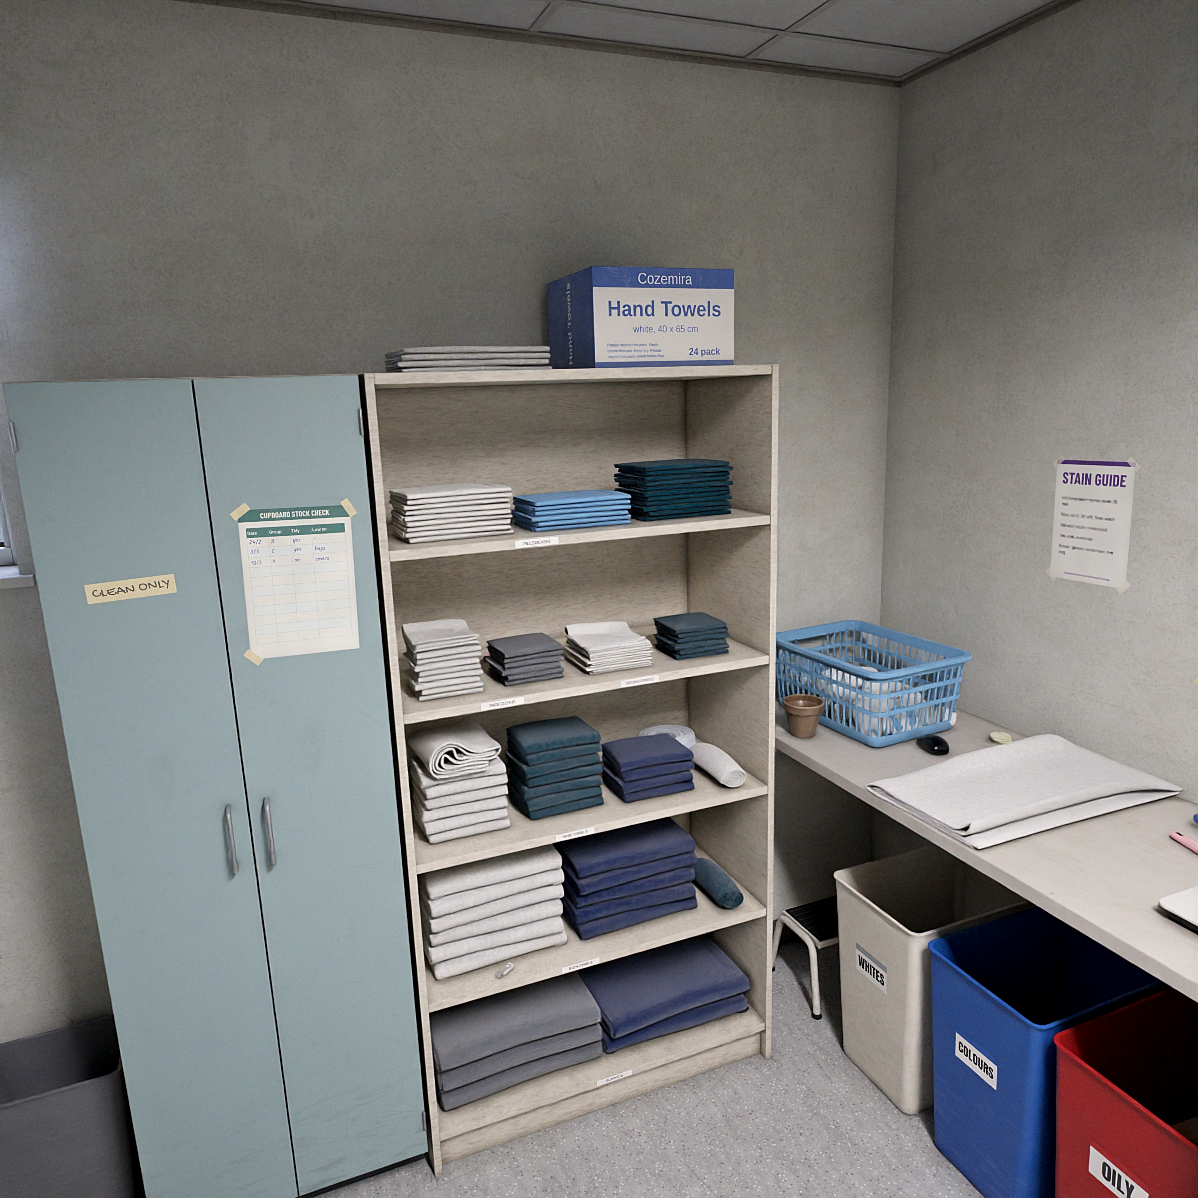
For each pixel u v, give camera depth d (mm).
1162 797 2013
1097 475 2128
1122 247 2006
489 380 1837
